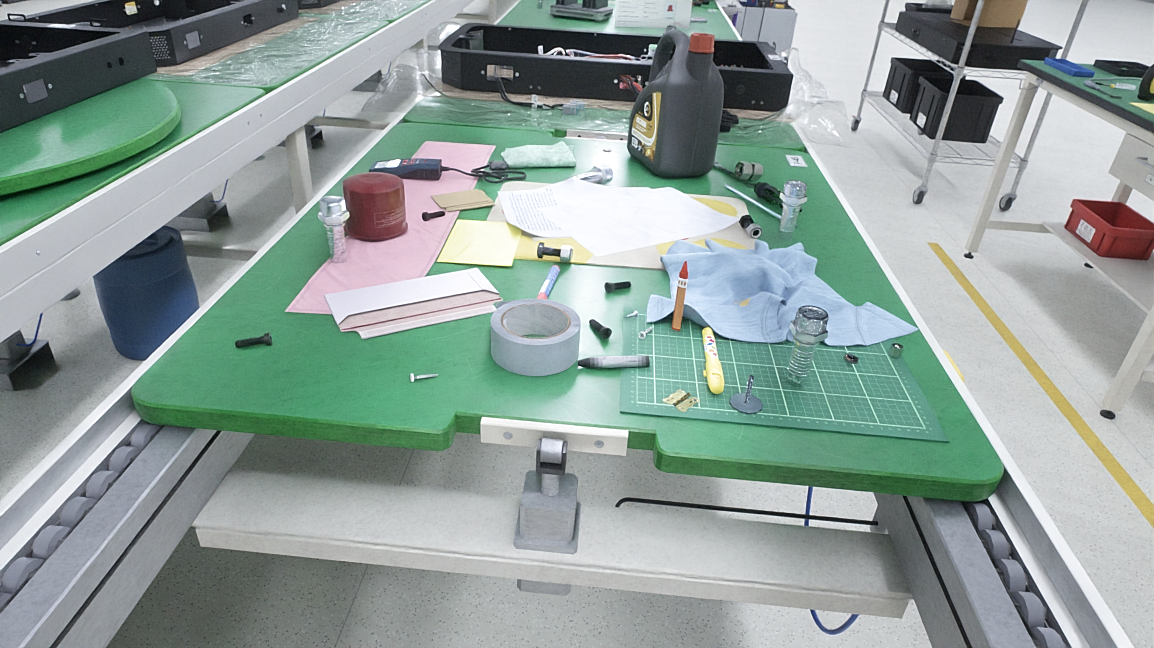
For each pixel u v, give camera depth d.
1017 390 2.318
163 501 0.780
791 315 0.973
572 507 0.804
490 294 1.045
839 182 3.903
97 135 1.428
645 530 0.859
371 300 1.007
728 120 1.803
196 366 0.866
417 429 0.789
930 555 0.764
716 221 1.301
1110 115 2.296
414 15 3.122
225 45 2.331
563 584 0.856
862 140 4.586
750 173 1.478
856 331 0.982
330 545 0.833
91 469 0.764
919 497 0.794
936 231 3.391
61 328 2.369
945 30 3.556
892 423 0.829
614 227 1.258
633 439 0.811
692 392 0.862
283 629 1.476
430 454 1.939
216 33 2.274
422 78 3.499
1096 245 2.775
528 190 1.385
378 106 4.740
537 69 1.956
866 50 7.226
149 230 1.452
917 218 3.517
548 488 0.812
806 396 0.866
